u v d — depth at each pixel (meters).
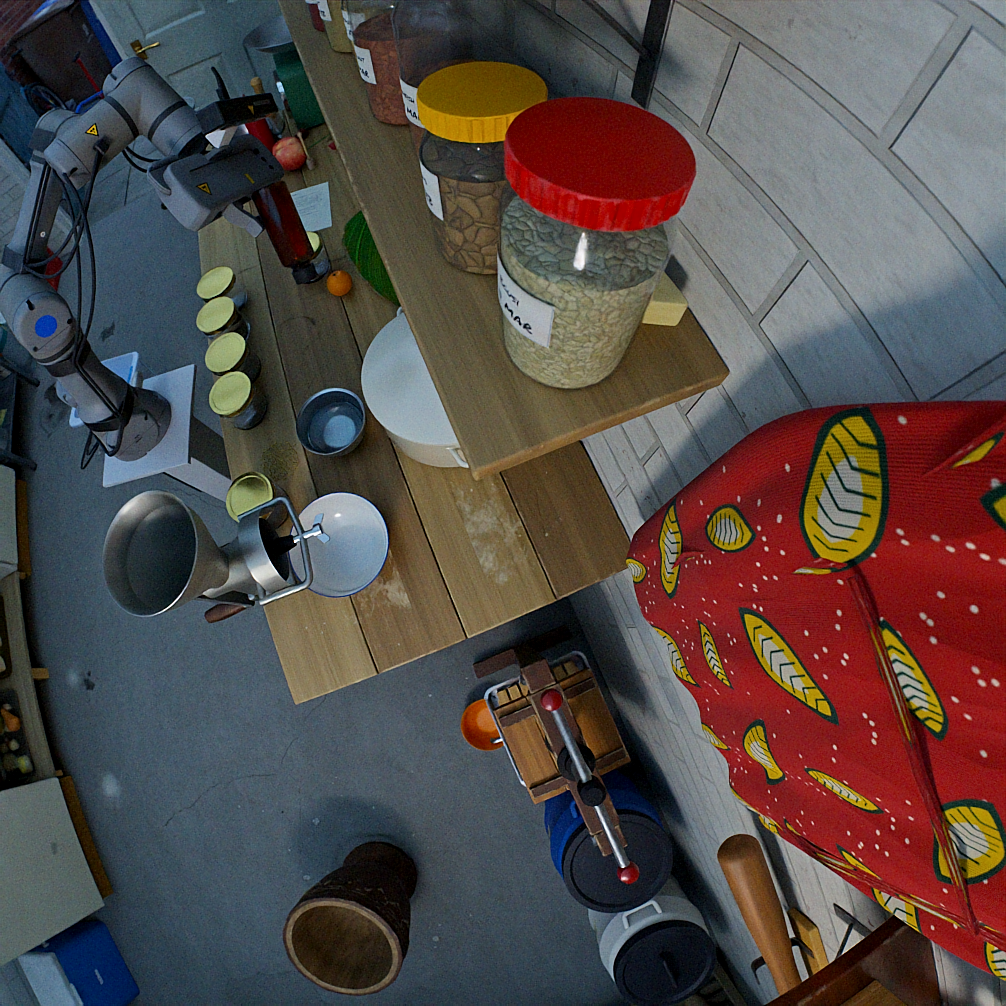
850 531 0.195
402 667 1.502
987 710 0.125
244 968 1.163
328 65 0.474
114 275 2.012
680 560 0.416
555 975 1.194
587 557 0.719
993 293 0.127
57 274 0.353
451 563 0.717
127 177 2.282
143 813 1.322
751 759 0.407
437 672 1.499
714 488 0.336
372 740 1.436
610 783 1.179
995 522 0.114
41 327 0.380
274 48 0.766
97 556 1.593
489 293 0.353
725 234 0.274
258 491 0.667
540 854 1.331
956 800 0.144
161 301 1.937
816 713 0.265
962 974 0.184
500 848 1.338
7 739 1.253
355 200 0.933
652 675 0.897
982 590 0.128
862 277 0.191
